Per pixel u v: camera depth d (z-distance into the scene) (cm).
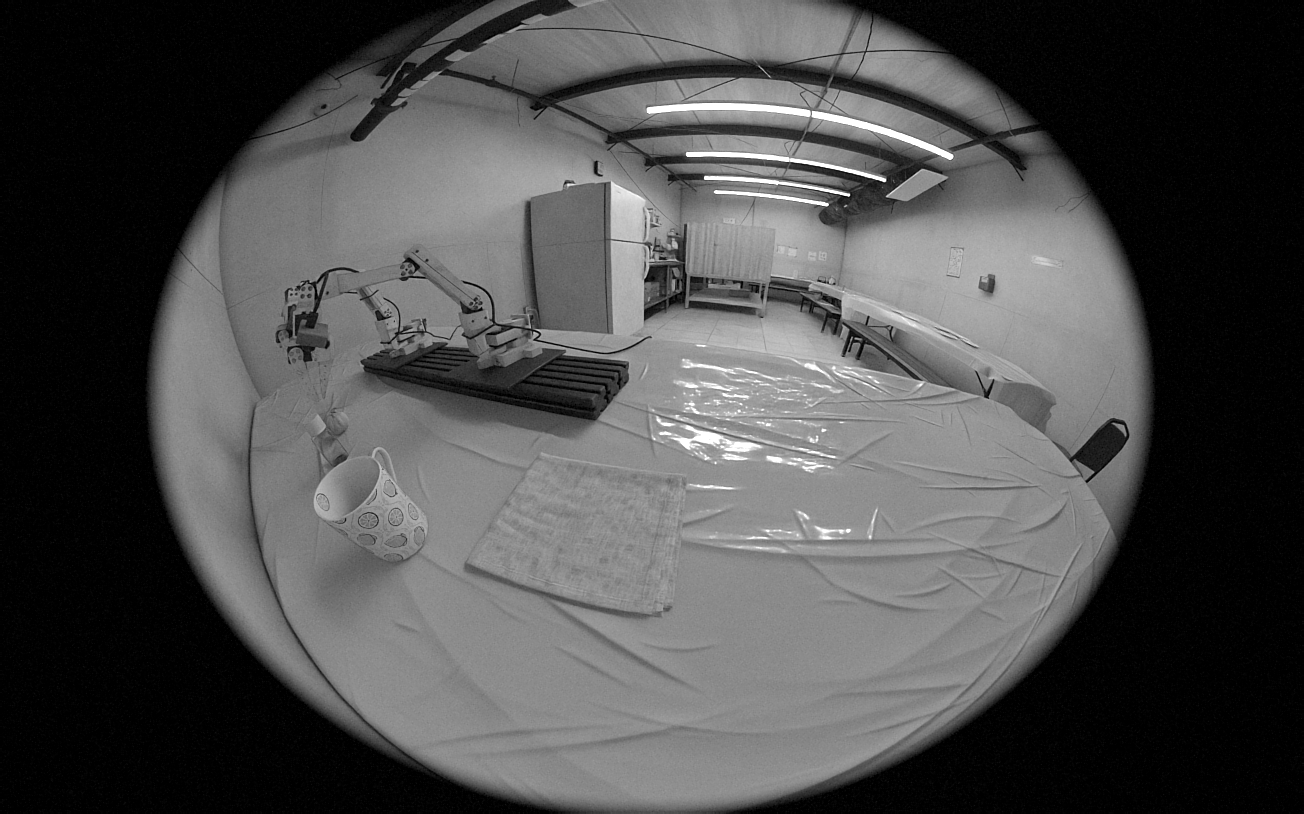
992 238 90.0
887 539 17.2
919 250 227.4
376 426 31.3
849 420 35.6
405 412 35.3
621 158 275.6
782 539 19.4
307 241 45.0
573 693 7.4
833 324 420.2
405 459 26.0
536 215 183.4
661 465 28.5
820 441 31.5
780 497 23.9
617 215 179.5
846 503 22.2
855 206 298.0
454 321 161.4
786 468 27.6
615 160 265.6
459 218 129.4
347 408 35.1
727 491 25.0
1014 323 93.7
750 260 361.0
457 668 7.1
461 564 15.8
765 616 13.1
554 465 26.9
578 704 6.6
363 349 71.8
